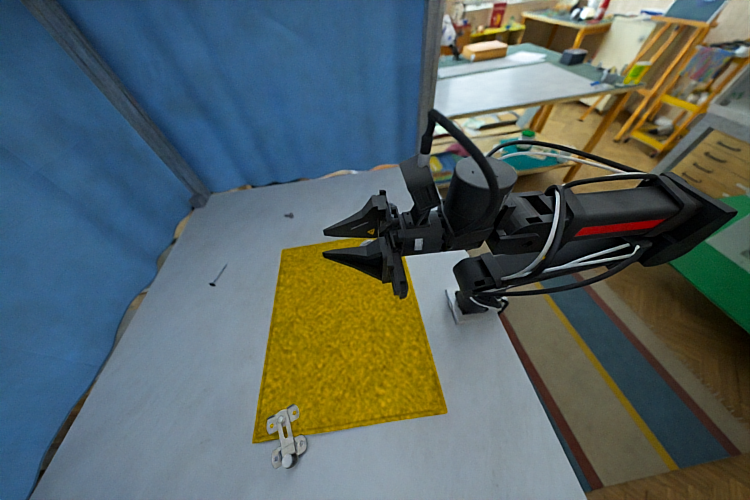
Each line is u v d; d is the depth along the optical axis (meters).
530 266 0.265
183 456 0.395
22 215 0.431
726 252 1.235
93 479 0.388
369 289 0.557
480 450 0.362
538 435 0.366
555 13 3.024
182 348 0.516
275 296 0.571
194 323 0.552
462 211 0.248
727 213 0.266
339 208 0.763
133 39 0.556
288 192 0.849
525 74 1.765
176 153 0.747
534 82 1.650
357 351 0.470
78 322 0.485
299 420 0.407
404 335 0.481
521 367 0.427
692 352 1.180
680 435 0.991
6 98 0.428
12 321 0.393
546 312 1.372
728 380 1.096
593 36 3.002
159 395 0.460
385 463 0.364
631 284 1.433
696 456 0.949
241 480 0.369
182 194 0.819
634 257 0.302
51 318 0.443
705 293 1.131
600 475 0.943
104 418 0.444
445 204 0.272
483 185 0.219
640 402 1.073
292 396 0.432
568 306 1.381
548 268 0.341
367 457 0.371
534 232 0.275
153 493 0.370
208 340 0.522
